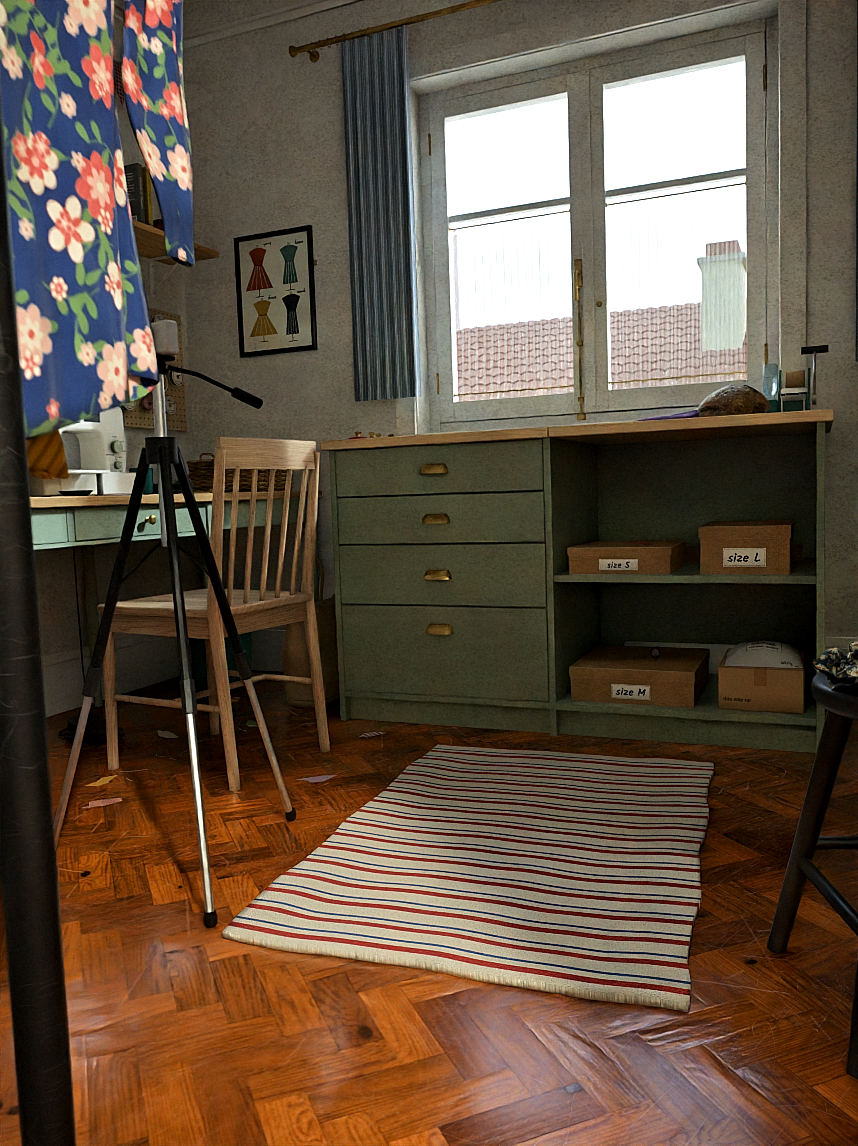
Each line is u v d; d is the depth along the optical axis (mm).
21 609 418
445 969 1374
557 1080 1118
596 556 2614
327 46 3485
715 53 3056
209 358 3826
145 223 3359
